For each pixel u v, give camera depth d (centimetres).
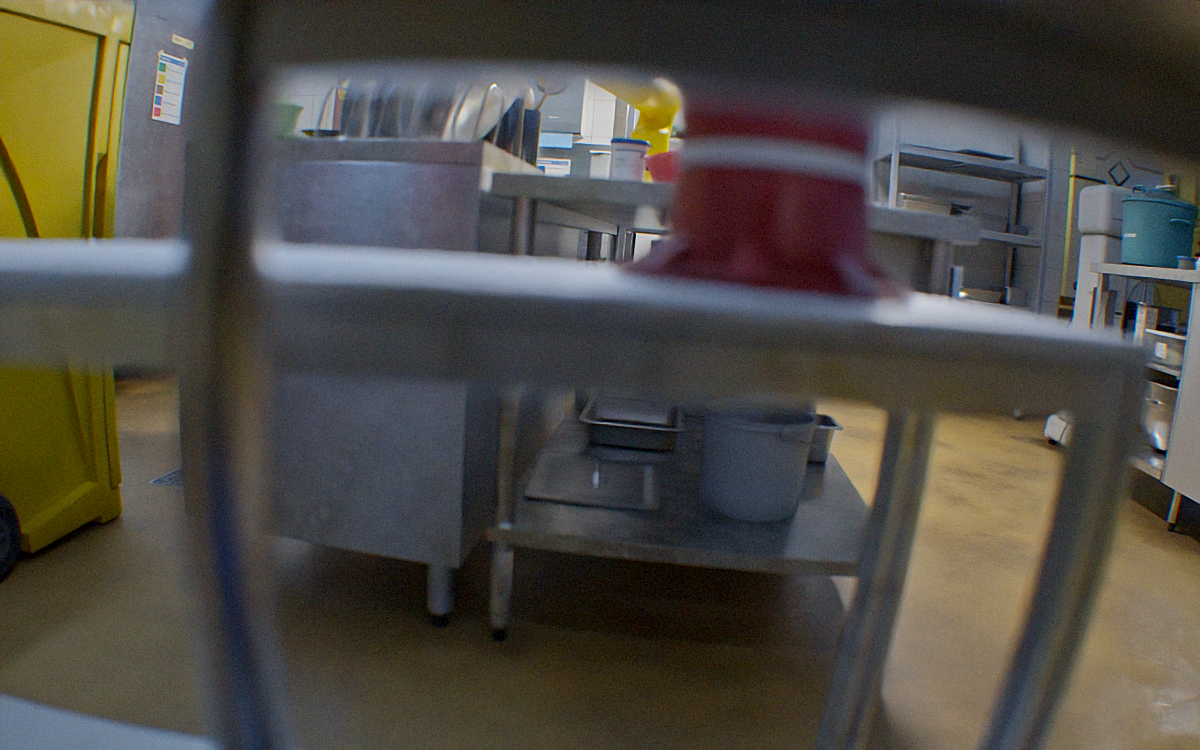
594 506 149.8
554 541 133.9
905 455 70.0
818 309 38.6
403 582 159.8
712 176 47.9
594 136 392.8
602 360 37.8
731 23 24.4
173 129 299.7
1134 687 120.1
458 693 120.3
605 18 24.9
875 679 74.3
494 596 137.4
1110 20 18.8
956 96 23.9
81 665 105.3
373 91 147.9
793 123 45.4
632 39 24.9
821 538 139.7
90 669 105.0
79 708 94.0
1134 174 622.0
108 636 116.4
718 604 162.3
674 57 24.9
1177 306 715.8
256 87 26.7
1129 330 299.2
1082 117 23.4
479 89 135.7
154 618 126.6
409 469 134.2
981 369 40.8
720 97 26.3
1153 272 228.5
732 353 38.6
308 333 35.7
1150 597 161.9
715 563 131.3
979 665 134.9
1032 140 24.6
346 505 136.8
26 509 136.3
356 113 144.0
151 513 175.2
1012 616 156.4
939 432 352.3
